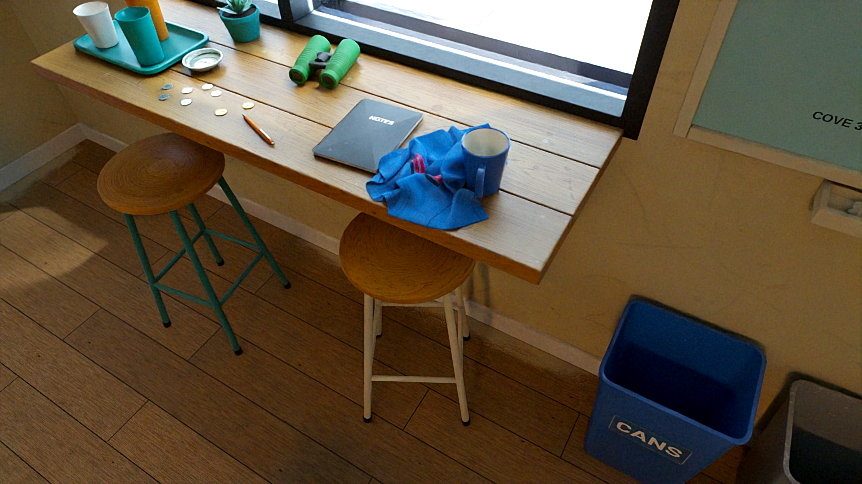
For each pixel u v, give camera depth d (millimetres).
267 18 1512
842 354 1264
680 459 1358
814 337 1273
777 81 952
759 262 1219
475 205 1013
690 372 1489
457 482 1578
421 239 1338
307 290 2055
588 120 1194
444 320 1952
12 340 1931
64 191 2455
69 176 2524
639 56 1053
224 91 1298
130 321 1976
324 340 1907
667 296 1426
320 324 1952
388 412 1725
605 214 1355
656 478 1499
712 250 1262
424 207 1017
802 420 1388
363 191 1054
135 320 1978
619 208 1321
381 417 1714
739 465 1578
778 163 1029
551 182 1061
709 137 1065
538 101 1235
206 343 1908
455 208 993
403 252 1310
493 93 1271
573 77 1264
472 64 1311
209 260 2164
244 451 1651
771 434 1366
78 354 1888
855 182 981
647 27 1010
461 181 1041
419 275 1260
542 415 1709
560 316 1713
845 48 871
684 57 1017
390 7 1622
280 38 1467
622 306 1538
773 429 1363
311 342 1902
